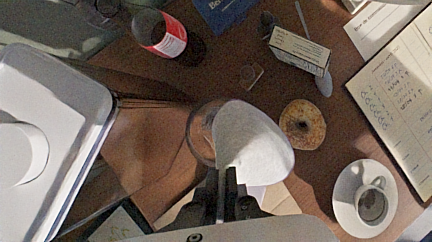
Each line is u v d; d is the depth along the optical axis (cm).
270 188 45.5
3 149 19.2
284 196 45.7
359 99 47.3
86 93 21.1
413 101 48.5
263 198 45.3
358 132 48.2
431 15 49.3
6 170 19.2
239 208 12.1
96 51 44.0
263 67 46.6
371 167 46.8
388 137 47.7
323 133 44.7
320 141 44.6
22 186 20.3
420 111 48.6
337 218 45.3
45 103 20.8
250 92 46.2
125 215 69.2
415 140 48.3
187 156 44.5
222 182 15.6
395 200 46.7
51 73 20.9
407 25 49.7
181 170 44.3
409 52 48.8
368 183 47.4
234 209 12.9
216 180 14.5
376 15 49.4
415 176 48.1
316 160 47.1
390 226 48.2
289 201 45.8
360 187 44.3
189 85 45.0
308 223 10.1
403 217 48.6
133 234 69.3
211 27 44.5
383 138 47.6
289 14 47.6
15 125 19.4
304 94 47.3
